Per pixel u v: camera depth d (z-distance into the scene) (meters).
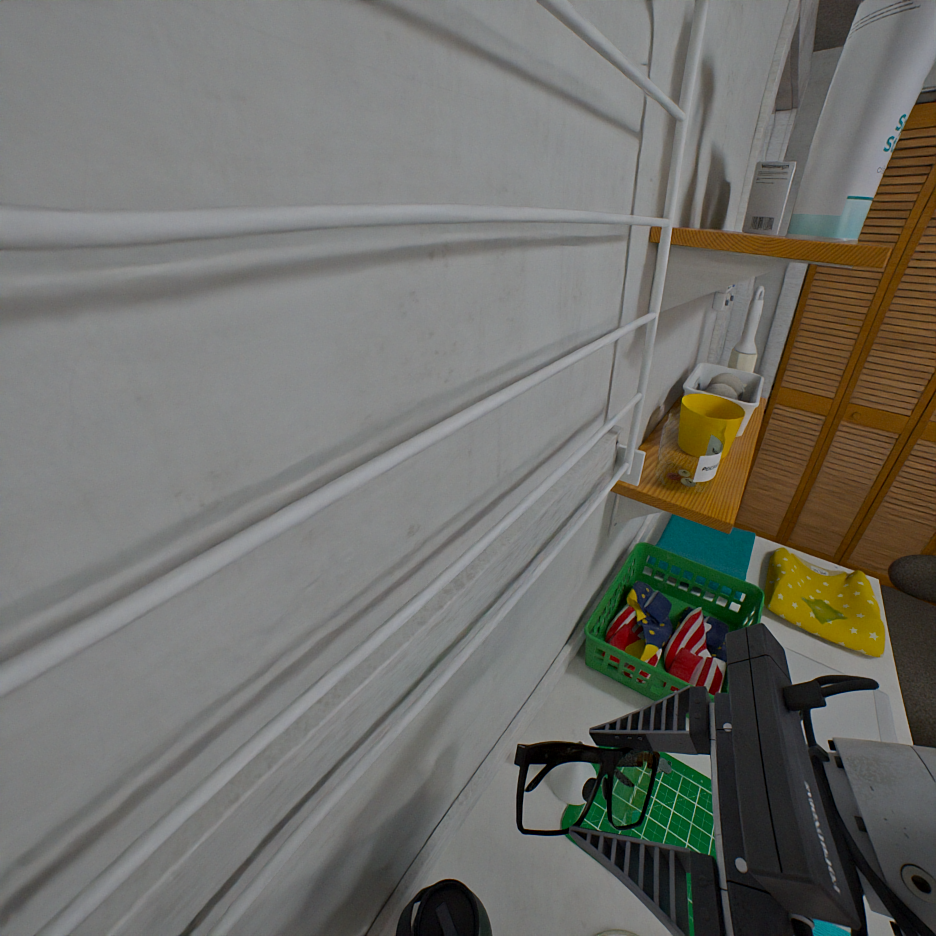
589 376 0.415
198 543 0.146
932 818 0.180
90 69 0.090
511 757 0.585
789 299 1.710
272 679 0.193
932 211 1.382
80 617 0.120
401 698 0.268
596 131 0.290
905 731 0.603
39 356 0.097
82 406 0.107
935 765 0.195
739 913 0.192
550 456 0.393
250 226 0.097
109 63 0.092
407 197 0.177
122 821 0.149
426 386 0.226
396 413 0.214
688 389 0.729
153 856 0.158
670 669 0.689
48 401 0.100
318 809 0.197
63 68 0.087
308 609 0.201
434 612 0.275
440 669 0.302
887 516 1.825
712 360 1.102
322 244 0.153
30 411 0.098
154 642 0.141
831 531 2.008
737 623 0.781
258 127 0.121
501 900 0.445
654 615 0.773
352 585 0.223
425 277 0.201
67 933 0.109
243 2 0.108
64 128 0.089
